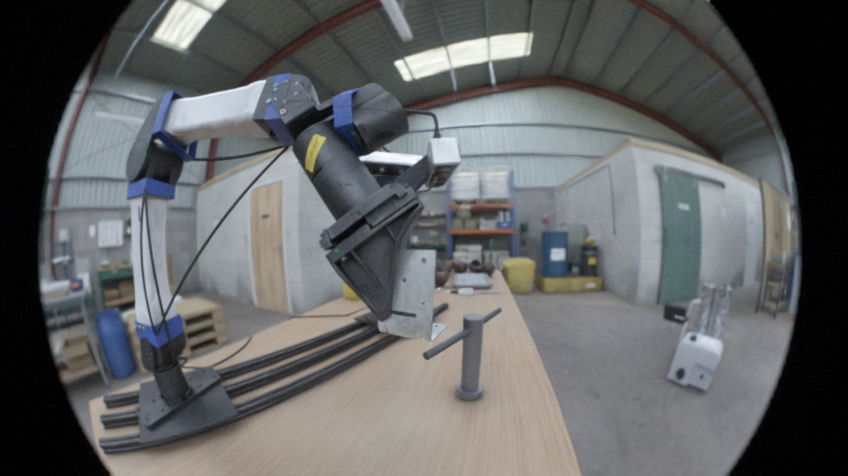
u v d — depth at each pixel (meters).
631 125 5.722
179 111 0.152
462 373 0.349
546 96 6.631
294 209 3.031
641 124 5.548
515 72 6.355
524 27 4.054
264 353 0.465
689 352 0.756
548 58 5.383
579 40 3.992
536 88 6.721
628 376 1.169
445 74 6.372
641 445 0.528
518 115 7.014
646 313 2.183
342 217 0.194
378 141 0.225
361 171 0.211
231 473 0.125
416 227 7.954
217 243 3.719
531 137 7.012
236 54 2.994
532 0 2.904
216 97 0.168
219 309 1.919
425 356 0.266
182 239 3.632
